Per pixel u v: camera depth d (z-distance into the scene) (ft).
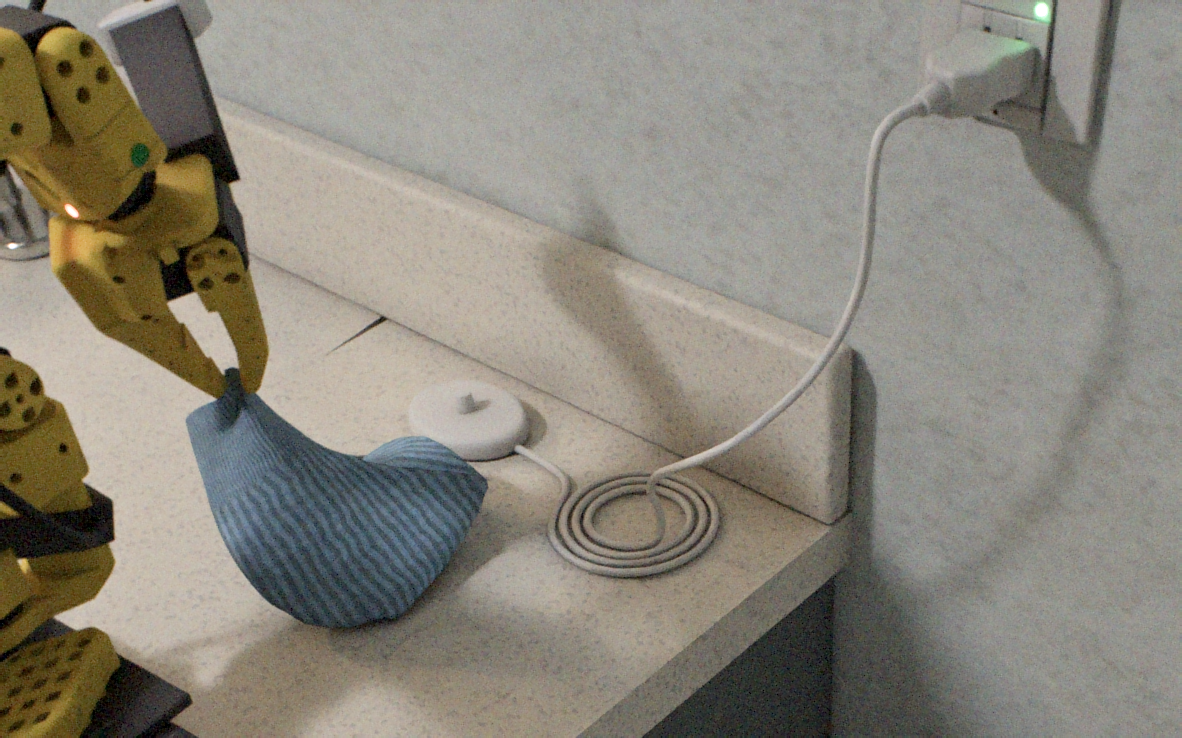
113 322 1.922
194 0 1.913
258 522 2.151
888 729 2.631
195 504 2.466
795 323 2.213
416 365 2.716
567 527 2.358
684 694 2.224
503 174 2.456
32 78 1.596
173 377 2.733
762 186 2.102
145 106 1.879
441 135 2.504
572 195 2.375
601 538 2.324
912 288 2.030
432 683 2.145
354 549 2.194
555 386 2.590
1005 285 1.927
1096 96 1.689
